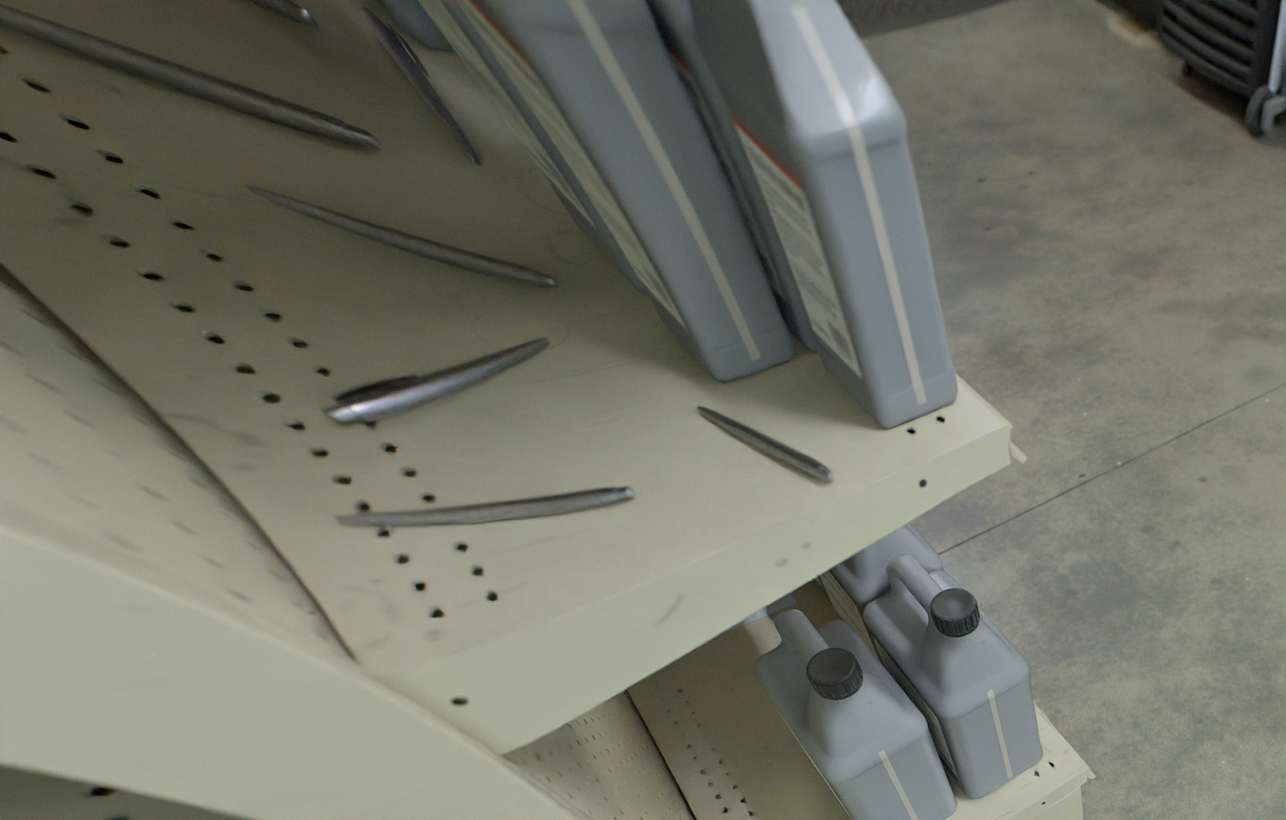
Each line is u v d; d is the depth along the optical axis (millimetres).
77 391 509
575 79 473
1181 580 1475
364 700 430
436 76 765
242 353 568
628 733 962
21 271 577
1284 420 1741
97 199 620
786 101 422
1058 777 1045
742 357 586
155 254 603
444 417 558
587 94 477
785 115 424
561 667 490
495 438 551
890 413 556
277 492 509
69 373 522
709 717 1093
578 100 476
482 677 468
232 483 509
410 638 456
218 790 436
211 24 735
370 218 659
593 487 530
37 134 640
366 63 754
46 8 703
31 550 362
